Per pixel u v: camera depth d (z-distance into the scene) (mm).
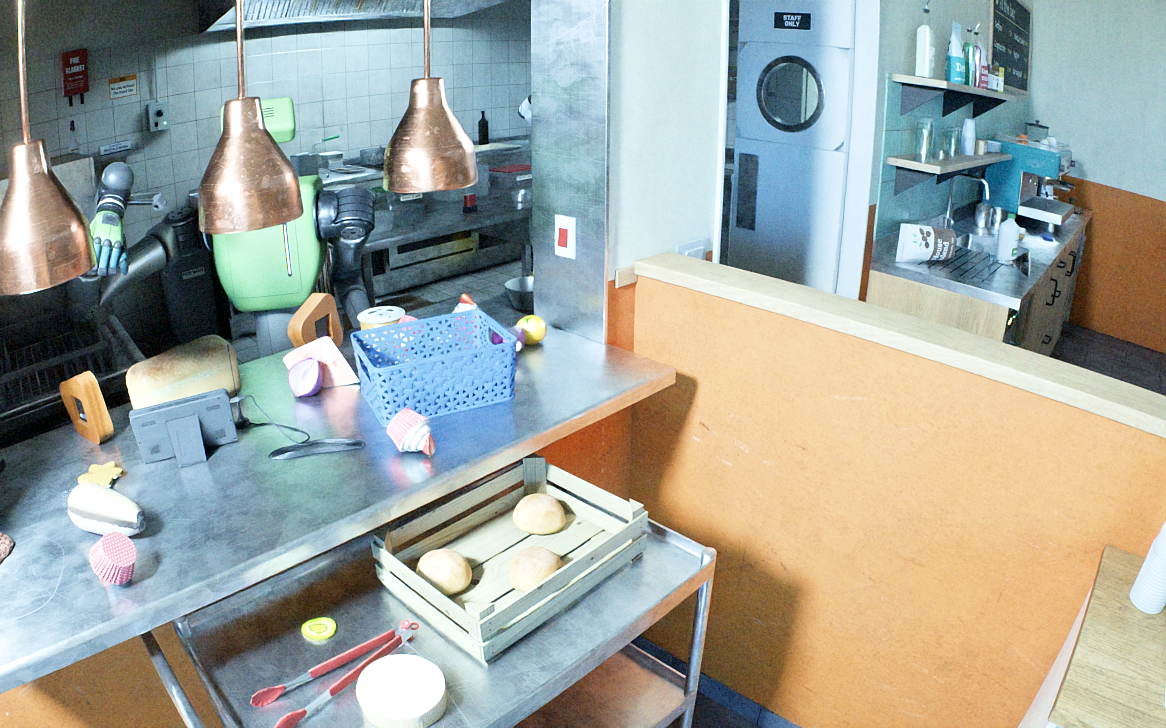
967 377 1144
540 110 1510
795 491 1477
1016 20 3740
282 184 1013
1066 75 4206
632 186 1525
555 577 1015
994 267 2638
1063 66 4198
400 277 5126
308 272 1647
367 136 5192
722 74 1637
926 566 1293
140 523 867
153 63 3778
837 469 1388
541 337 1564
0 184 1567
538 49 1460
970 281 2428
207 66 4074
